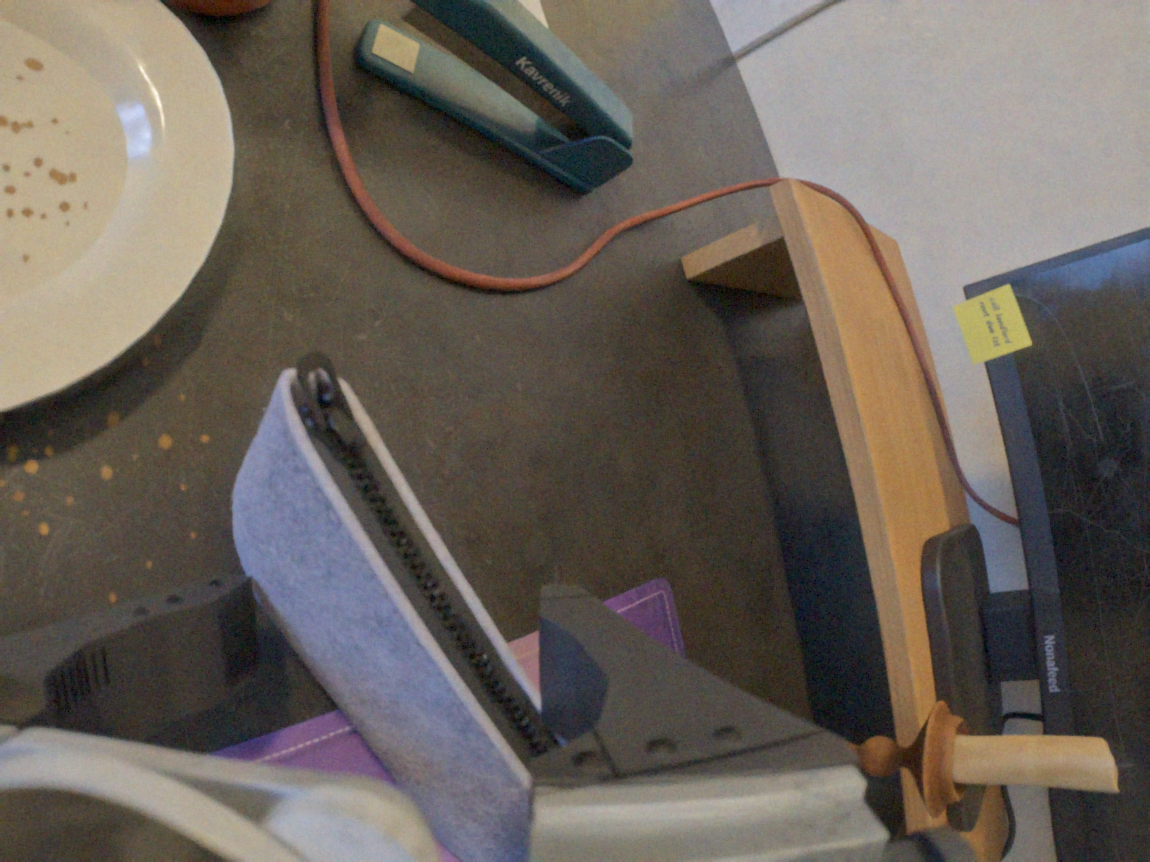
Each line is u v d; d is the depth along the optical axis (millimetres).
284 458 111
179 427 164
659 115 415
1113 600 286
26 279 133
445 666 113
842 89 521
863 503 305
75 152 146
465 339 249
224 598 127
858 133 518
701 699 87
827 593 432
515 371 265
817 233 319
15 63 137
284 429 107
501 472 247
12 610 121
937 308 494
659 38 454
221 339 178
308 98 216
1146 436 271
